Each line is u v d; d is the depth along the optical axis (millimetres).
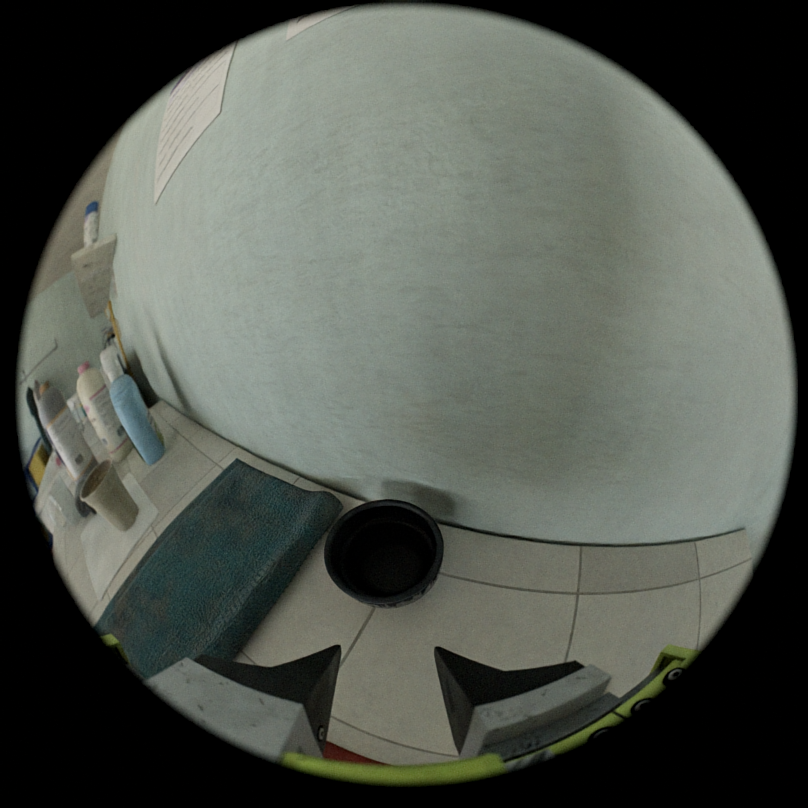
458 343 124
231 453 319
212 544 178
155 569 129
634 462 110
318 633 124
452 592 151
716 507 80
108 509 139
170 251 186
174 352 308
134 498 220
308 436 226
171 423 420
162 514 208
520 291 99
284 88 61
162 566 137
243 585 145
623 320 83
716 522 82
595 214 66
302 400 201
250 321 179
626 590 105
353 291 131
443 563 175
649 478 109
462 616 133
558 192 68
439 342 128
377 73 52
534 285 95
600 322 89
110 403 283
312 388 187
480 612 133
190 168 114
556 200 71
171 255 189
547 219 77
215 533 190
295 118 78
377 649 115
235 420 295
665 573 95
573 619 105
